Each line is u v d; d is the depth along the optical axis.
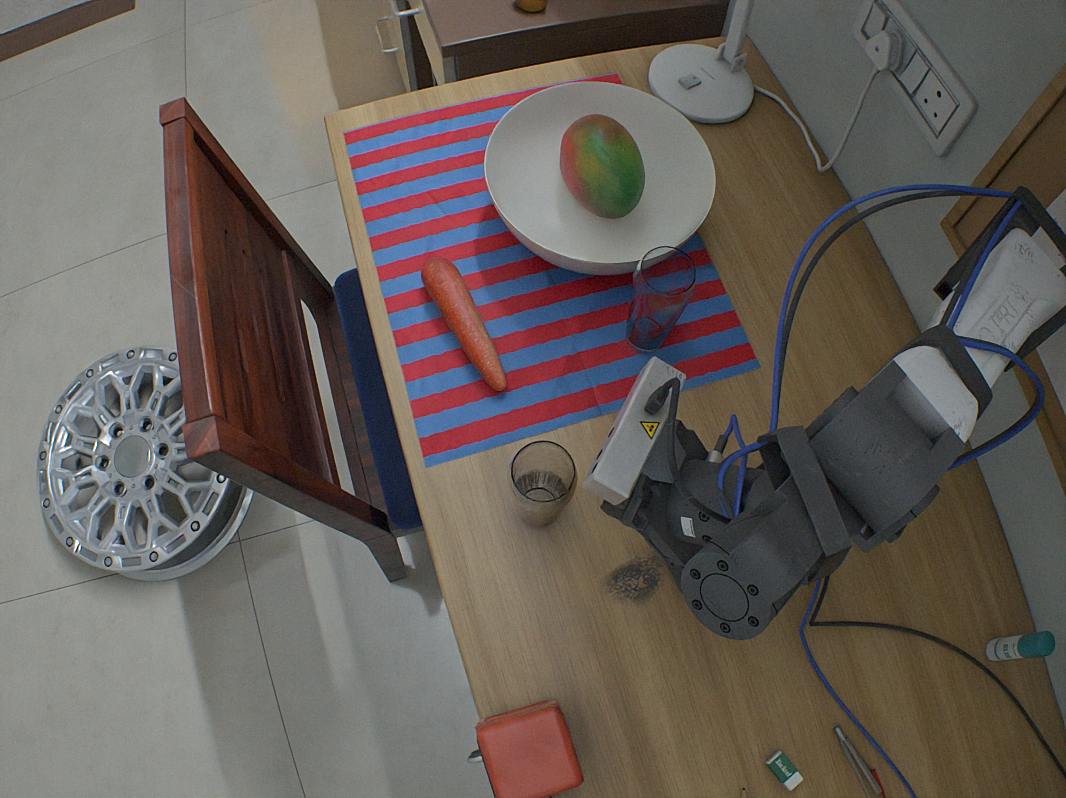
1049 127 0.491
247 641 1.371
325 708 1.332
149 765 1.271
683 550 0.507
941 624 0.676
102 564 1.269
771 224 0.833
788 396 0.759
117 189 1.738
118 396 1.521
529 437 0.740
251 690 1.338
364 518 0.922
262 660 1.360
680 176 0.802
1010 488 0.689
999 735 0.632
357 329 1.080
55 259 1.665
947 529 0.711
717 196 0.844
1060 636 0.632
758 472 0.462
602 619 0.680
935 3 0.577
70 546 1.280
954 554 0.701
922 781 0.619
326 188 1.730
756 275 0.808
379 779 1.288
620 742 0.641
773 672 0.663
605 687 0.658
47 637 1.349
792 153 0.872
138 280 1.642
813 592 0.689
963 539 0.707
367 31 1.925
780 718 0.647
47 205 1.725
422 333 0.775
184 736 1.298
